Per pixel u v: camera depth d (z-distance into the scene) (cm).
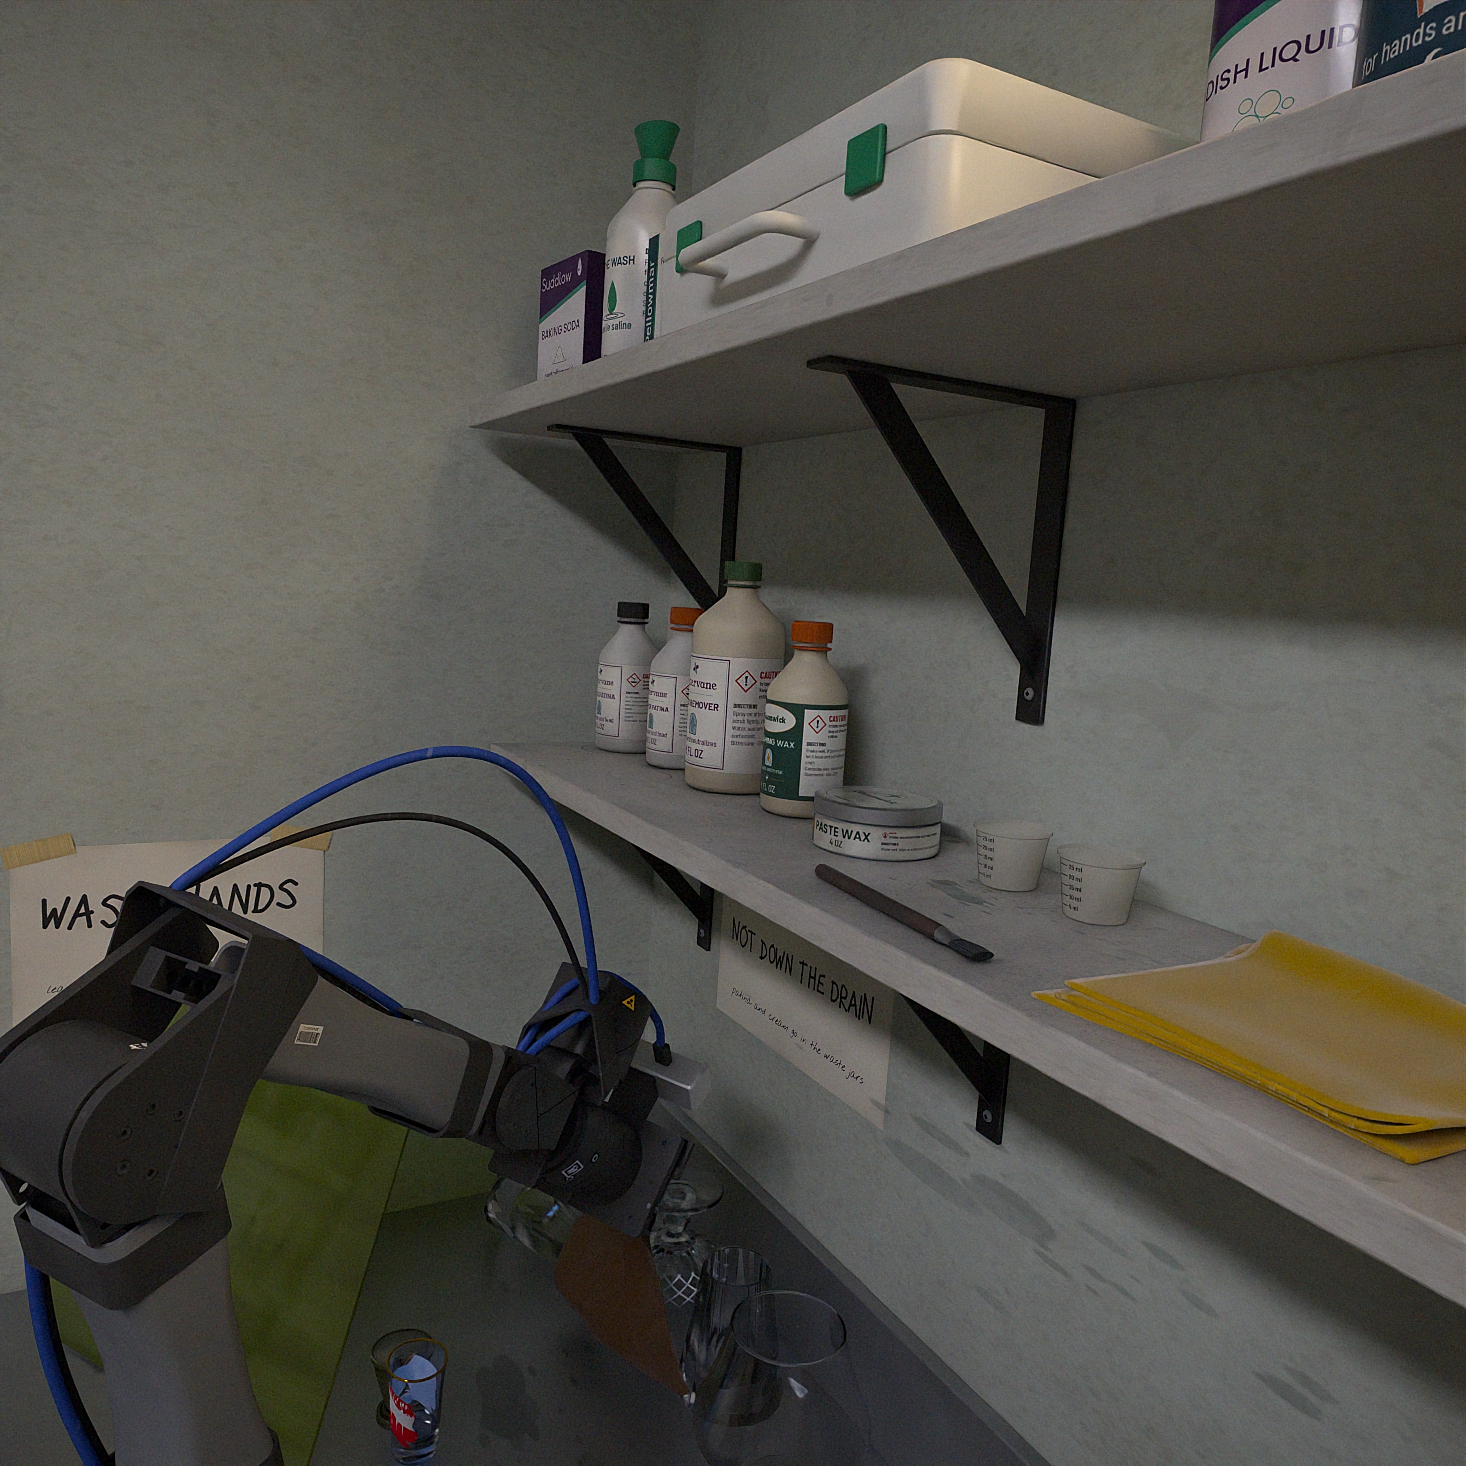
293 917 101.9
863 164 50.4
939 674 78.5
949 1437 76.0
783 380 67.0
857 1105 87.4
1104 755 65.7
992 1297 74.5
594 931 116.6
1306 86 44.5
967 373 61.4
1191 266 39.7
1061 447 67.8
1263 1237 57.1
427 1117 60.4
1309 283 40.9
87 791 92.6
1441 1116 34.6
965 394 65.6
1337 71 43.7
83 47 85.2
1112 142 51.0
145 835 95.2
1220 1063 40.1
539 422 93.3
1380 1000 46.4
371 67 94.8
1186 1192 61.1
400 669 103.2
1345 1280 53.4
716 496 106.1
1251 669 57.3
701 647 86.5
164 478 92.0
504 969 112.4
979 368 59.9
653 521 99.8
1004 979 48.9
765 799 80.8
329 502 98.2
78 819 92.6
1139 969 51.3
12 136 83.9
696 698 87.2
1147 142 52.0
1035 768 70.6
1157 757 62.5
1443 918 49.3
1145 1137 63.5
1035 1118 70.9
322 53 92.9
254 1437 52.2
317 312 95.6
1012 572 72.1
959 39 76.0
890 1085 83.8
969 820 75.9
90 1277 45.6
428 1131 63.1
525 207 102.5
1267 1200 56.9
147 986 50.5
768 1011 98.8
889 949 52.6
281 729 99.1
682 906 113.2
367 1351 90.3
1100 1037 43.0
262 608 96.9
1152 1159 63.1
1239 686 57.9
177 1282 47.5
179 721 95.1
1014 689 72.1
